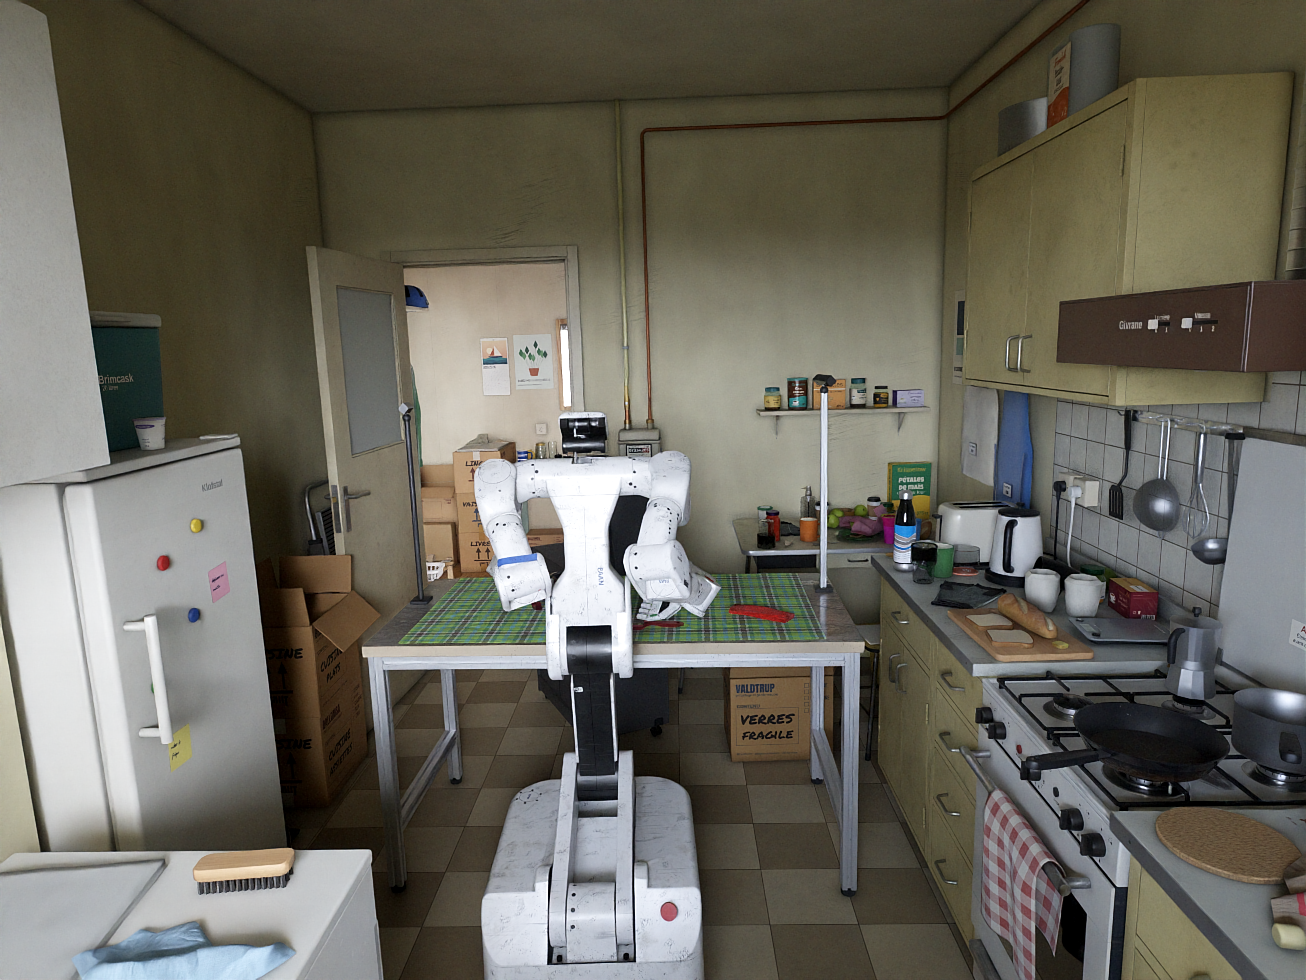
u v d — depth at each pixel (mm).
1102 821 1383
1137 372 1811
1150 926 1274
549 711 3751
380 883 2576
